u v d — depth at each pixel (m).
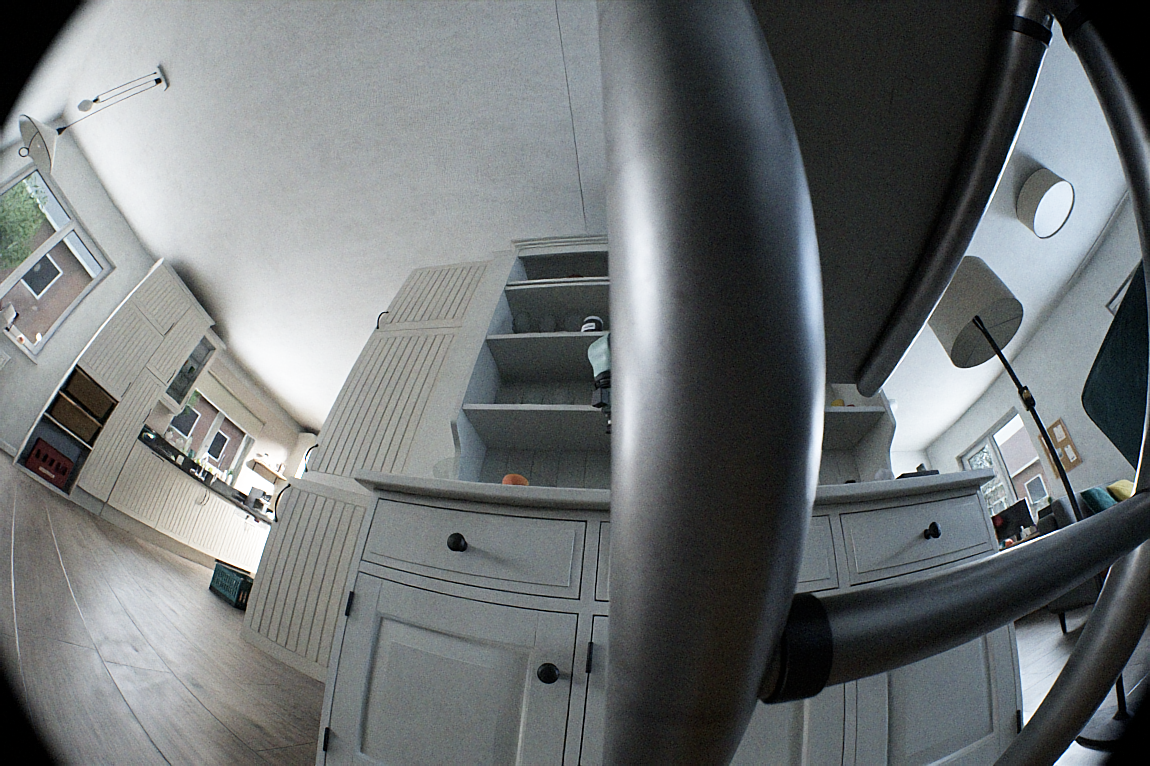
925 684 0.299
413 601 0.524
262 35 0.804
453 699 0.421
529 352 1.236
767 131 0.053
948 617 0.063
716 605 0.062
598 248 1.465
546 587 0.528
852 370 0.527
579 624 0.487
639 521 0.071
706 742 0.067
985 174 0.176
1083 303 1.055
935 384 2.595
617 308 0.075
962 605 0.063
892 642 0.066
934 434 3.314
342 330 2.857
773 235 0.055
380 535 0.600
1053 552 0.056
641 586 0.071
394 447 1.301
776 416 0.058
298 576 0.948
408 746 0.366
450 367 1.499
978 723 0.208
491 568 0.552
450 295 1.856
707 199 0.056
